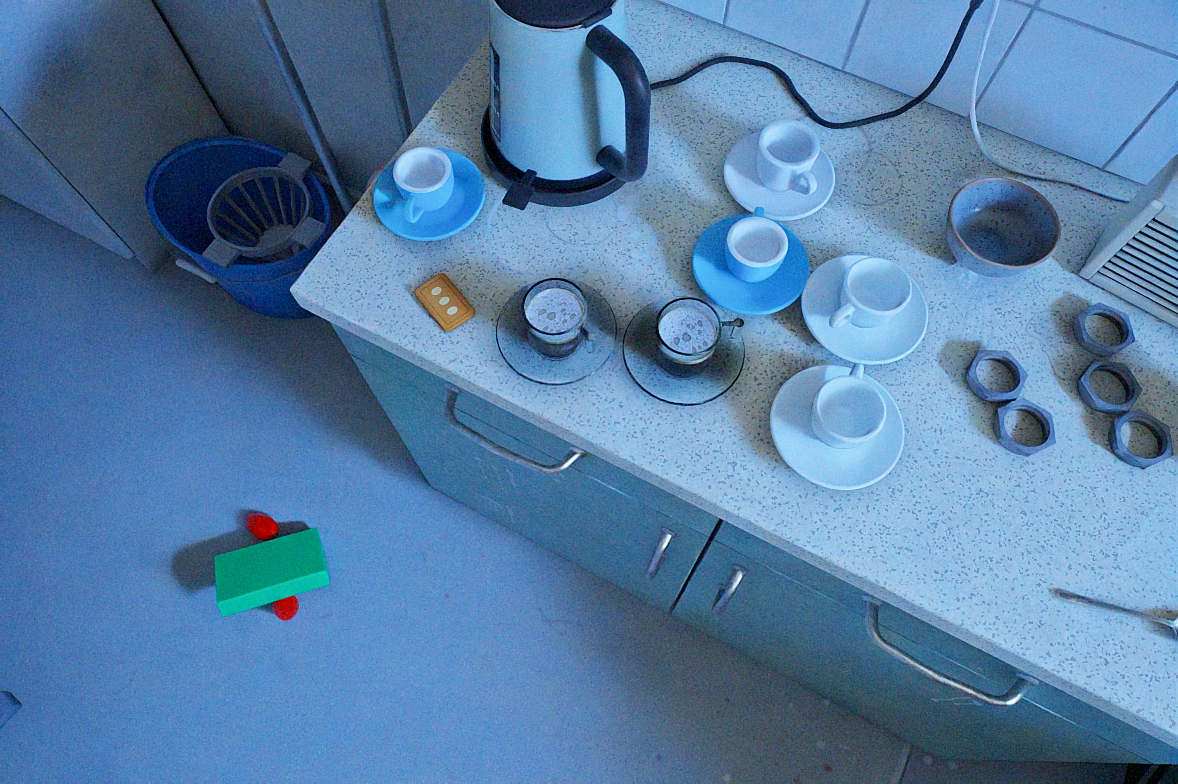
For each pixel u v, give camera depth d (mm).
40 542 1654
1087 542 743
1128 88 816
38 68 1441
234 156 1763
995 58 858
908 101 947
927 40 878
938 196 894
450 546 1650
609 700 1534
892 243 870
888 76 939
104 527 1666
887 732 1512
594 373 810
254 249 1598
